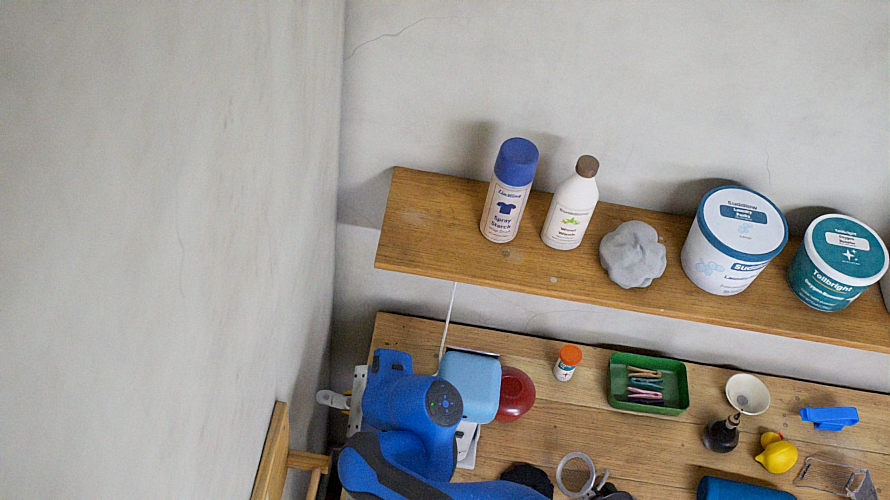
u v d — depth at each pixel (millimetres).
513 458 1783
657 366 1939
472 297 1906
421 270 1472
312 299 1553
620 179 1562
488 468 1763
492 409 1569
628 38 1319
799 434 1895
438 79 1428
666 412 1864
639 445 1834
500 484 1171
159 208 575
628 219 1593
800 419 1918
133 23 472
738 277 1460
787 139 1440
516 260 1506
